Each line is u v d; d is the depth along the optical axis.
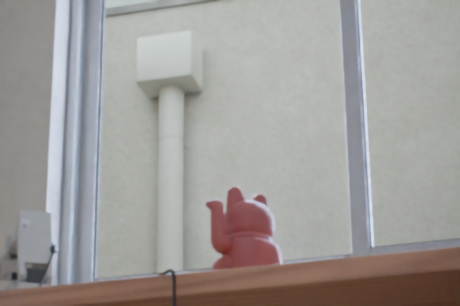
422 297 1.557
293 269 1.514
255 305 1.580
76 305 1.575
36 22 2.705
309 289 1.524
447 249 1.473
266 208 1.701
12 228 2.530
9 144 2.607
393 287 1.520
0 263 2.228
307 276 1.506
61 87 2.680
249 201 1.693
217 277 1.536
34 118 2.615
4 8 2.741
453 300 1.570
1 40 2.711
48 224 2.084
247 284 1.522
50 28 2.690
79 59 2.743
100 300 1.566
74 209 2.615
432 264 1.471
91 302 1.568
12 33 2.710
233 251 1.652
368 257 1.495
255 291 1.529
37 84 2.644
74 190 2.627
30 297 1.592
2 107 2.645
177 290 1.543
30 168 2.572
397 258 1.485
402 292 1.538
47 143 2.584
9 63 2.683
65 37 2.736
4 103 2.648
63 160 2.644
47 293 1.588
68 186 2.619
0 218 2.545
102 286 1.572
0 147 2.609
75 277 2.577
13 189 2.563
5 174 2.582
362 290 1.529
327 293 1.538
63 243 2.572
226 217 1.687
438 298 1.561
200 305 1.578
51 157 2.582
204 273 1.543
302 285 1.509
